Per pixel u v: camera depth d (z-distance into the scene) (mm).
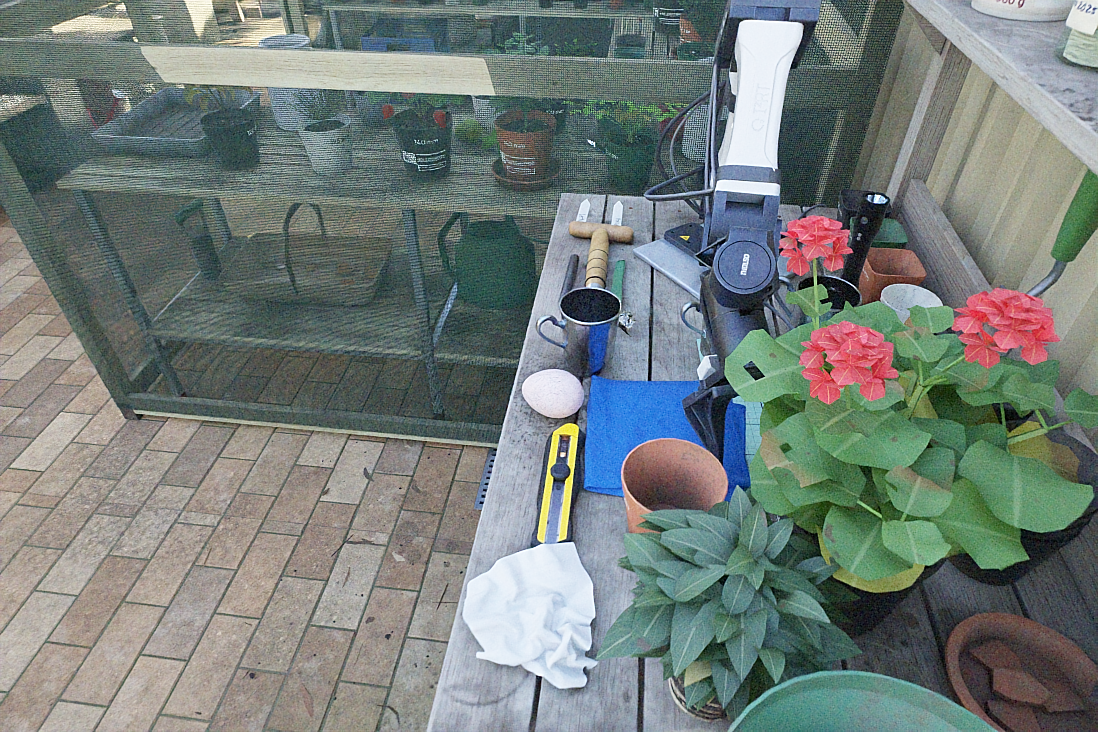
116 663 1516
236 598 1634
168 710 1438
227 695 1462
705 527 502
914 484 438
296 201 1597
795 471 482
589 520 728
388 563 1706
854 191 1158
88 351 1920
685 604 465
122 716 1430
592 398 859
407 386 1842
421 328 1820
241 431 2056
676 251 1123
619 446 800
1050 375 512
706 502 694
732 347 698
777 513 488
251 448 2003
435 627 1576
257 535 1775
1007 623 611
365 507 1839
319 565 1703
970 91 1183
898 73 1496
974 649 603
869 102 1226
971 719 392
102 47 1346
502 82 1288
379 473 1931
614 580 673
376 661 1515
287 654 1529
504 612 642
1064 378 864
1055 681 588
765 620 445
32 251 1706
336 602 1626
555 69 1259
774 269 639
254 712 1435
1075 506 425
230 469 1944
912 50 1410
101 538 1768
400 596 1636
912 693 408
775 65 711
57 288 1780
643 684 609
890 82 1535
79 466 1954
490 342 1891
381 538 1762
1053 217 923
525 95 1298
